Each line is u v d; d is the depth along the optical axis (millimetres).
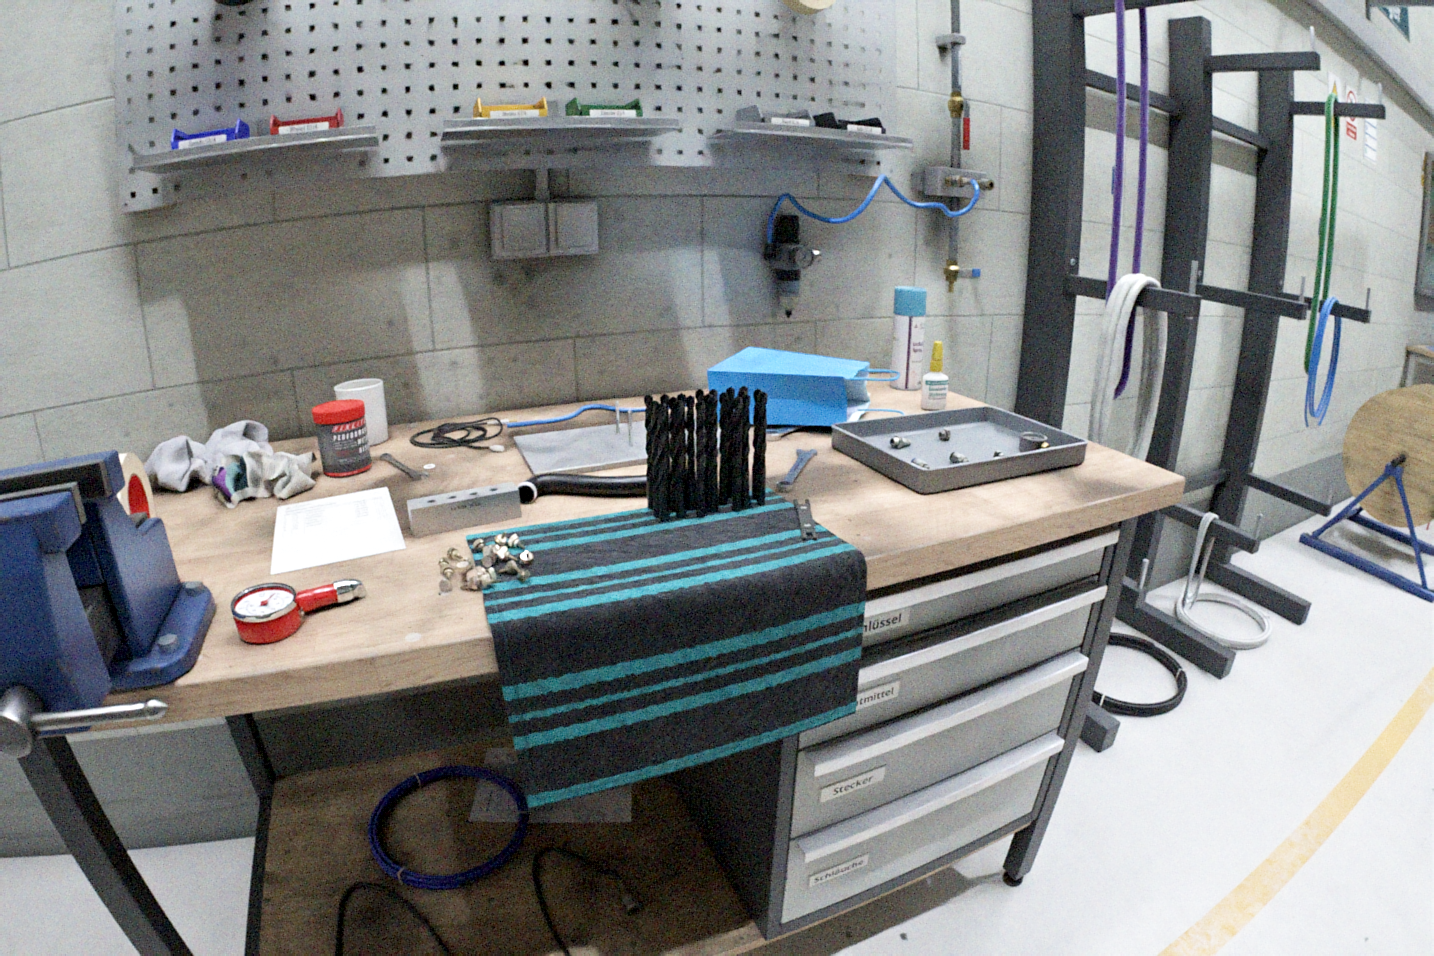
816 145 1272
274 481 885
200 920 1096
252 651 542
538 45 1042
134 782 1191
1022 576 901
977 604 881
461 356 1220
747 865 994
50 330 915
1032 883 1242
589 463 964
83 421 983
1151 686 1814
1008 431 1113
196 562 696
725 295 1369
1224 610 2161
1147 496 885
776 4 1156
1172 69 1617
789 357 1219
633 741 664
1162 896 1147
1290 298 1916
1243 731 1571
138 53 800
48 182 840
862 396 1228
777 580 673
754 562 697
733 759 986
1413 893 943
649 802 1264
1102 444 1428
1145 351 1462
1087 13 1290
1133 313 1430
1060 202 1490
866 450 962
